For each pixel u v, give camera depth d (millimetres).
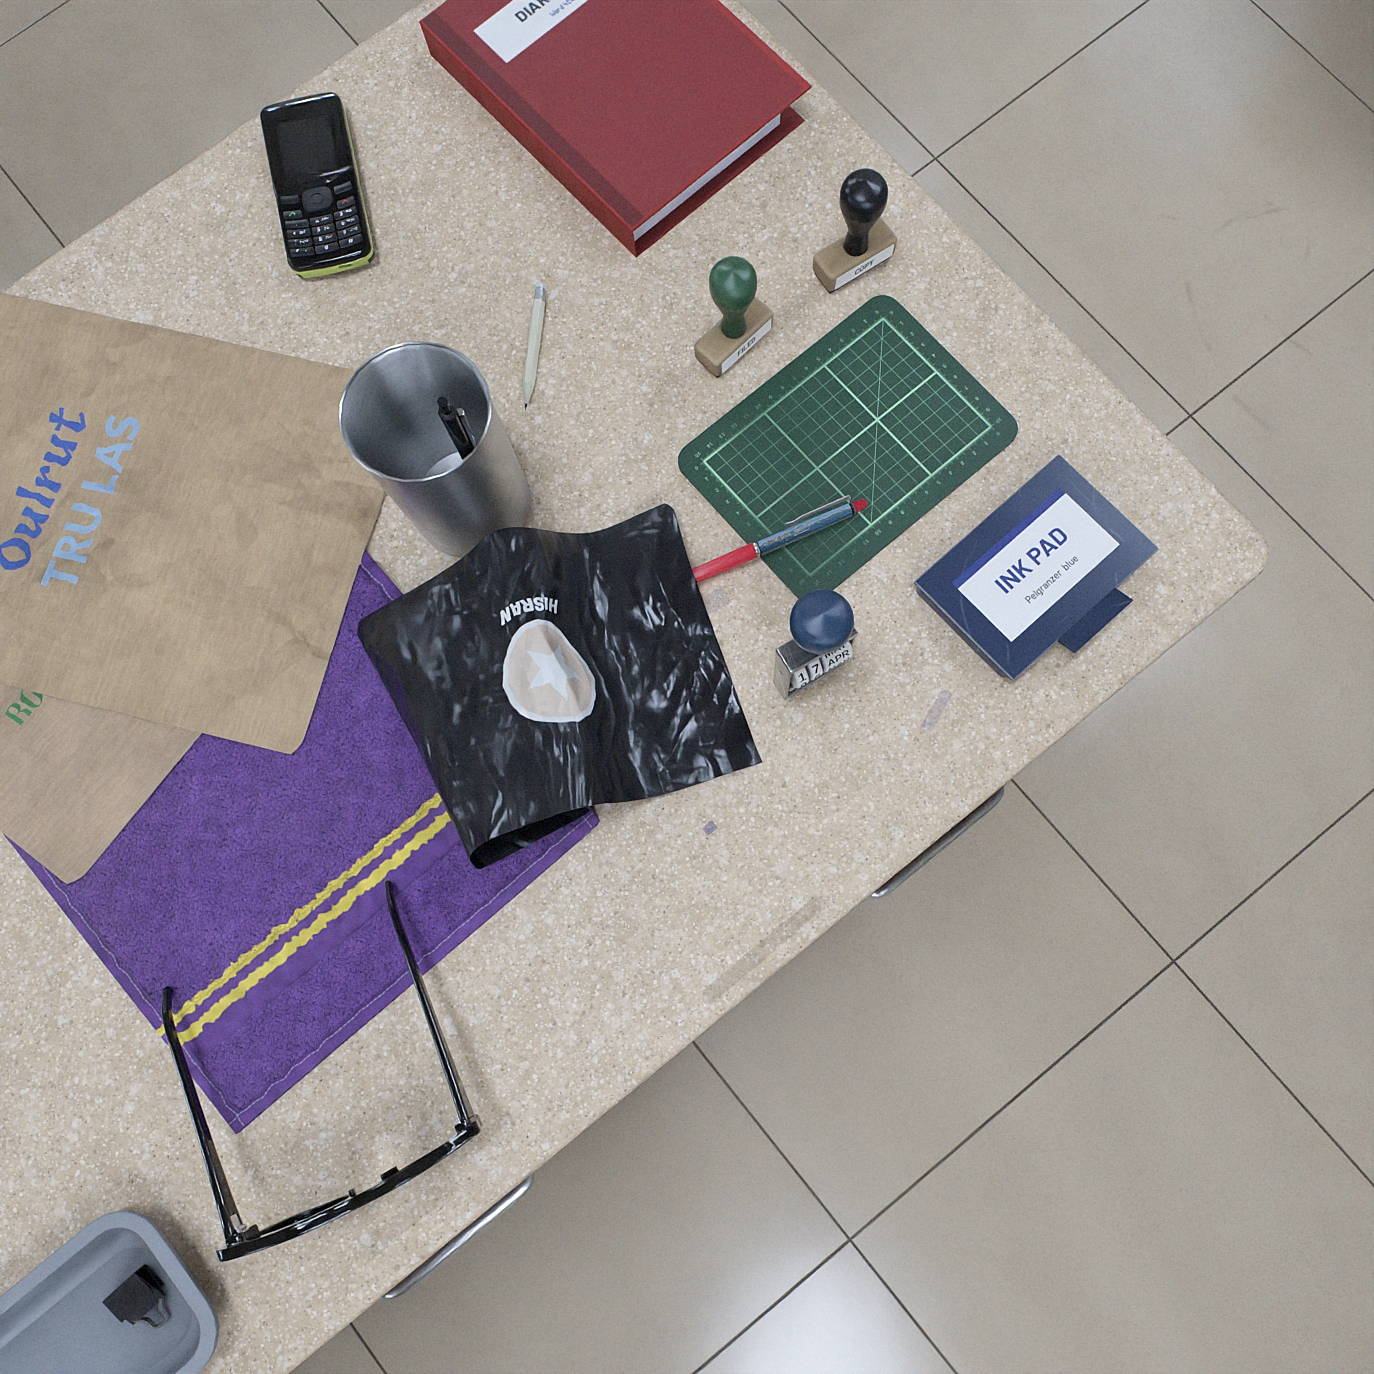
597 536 557
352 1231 500
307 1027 514
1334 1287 1208
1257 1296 1208
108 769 537
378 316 584
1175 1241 1220
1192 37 1499
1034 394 567
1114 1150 1239
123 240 597
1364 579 1354
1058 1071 1256
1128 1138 1241
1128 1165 1236
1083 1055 1259
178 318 587
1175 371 1410
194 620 549
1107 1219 1226
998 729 536
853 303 579
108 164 1504
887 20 1515
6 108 1524
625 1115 1259
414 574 557
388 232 594
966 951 1283
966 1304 1213
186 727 539
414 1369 1215
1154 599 546
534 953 521
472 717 502
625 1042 513
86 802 535
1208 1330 1203
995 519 540
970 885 1297
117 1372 490
